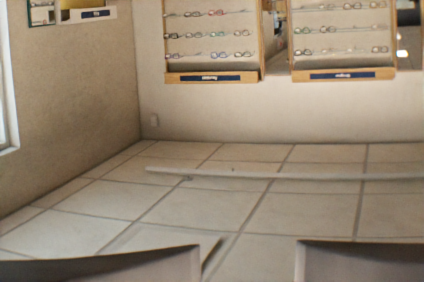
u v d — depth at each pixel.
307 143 4.118
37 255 2.484
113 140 4.303
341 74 3.854
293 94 4.152
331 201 2.870
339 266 0.057
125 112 4.518
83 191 3.450
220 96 4.421
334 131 4.020
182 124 4.585
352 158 3.596
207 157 4.061
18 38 3.280
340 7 3.925
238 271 2.194
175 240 2.596
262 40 4.237
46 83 3.523
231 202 3.063
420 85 3.700
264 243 2.452
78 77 3.885
